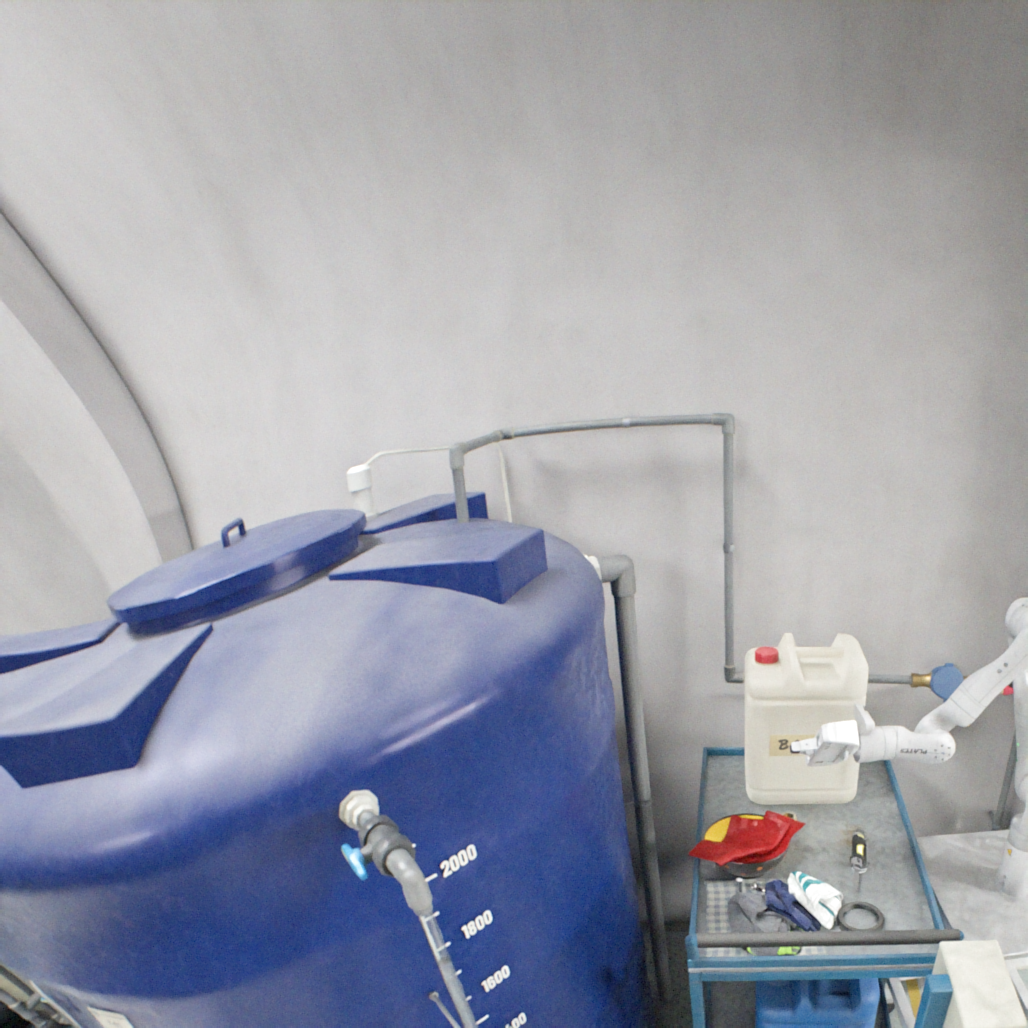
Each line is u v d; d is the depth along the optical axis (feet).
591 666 3.959
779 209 4.084
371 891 2.929
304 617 2.919
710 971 4.761
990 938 5.385
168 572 3.017
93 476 4.394
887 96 3.606
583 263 4.295
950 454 5.524
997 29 3.469
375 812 2.654
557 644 3.458
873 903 5.278
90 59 3.566
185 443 4.720
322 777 2.522
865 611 6.473
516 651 3.205
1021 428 5.339
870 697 7.049
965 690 4.583
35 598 5.446
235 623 2.901
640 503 5.746
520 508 5.683
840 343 4.892
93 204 3.857
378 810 2.706
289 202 3.812
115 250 3.967
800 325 4.785
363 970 3.080
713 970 4.755
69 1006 2.722
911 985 8.139
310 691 2.566
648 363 4.948
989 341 4.829
